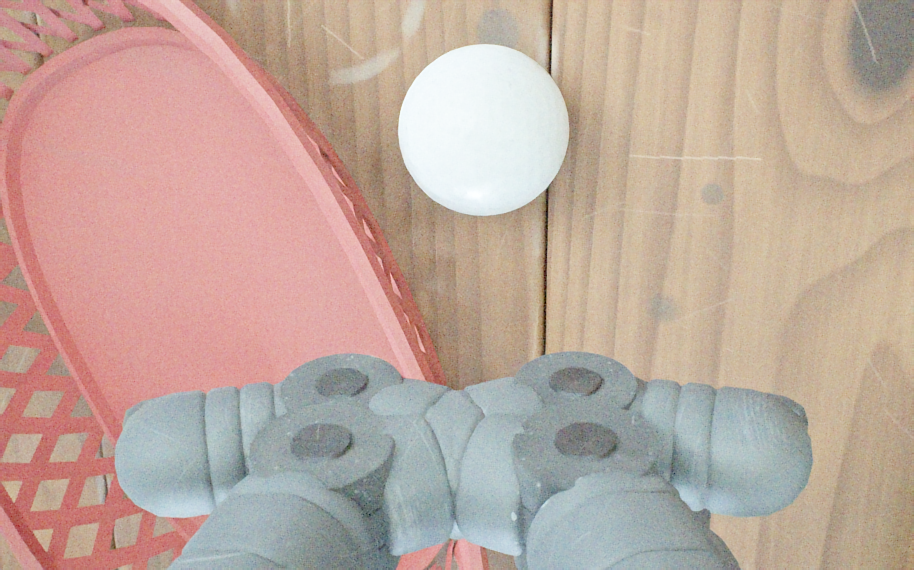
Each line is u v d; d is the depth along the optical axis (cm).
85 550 44.8
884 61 28.6
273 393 15.9
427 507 14.6
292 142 29.6
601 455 14.1
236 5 34.1
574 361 16.1
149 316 39.0
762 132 30.2
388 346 36.1
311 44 33.8
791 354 32.1
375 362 16.3
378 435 14.7
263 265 36.7
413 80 33.0
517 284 34.2
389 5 32.5
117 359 40.2
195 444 15.3
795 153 30.1
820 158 30.0
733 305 32.2
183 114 35.6
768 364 32.5
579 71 31.3
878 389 31.6
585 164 32.2
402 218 34.8
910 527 32.8
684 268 32.3
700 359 33.1
